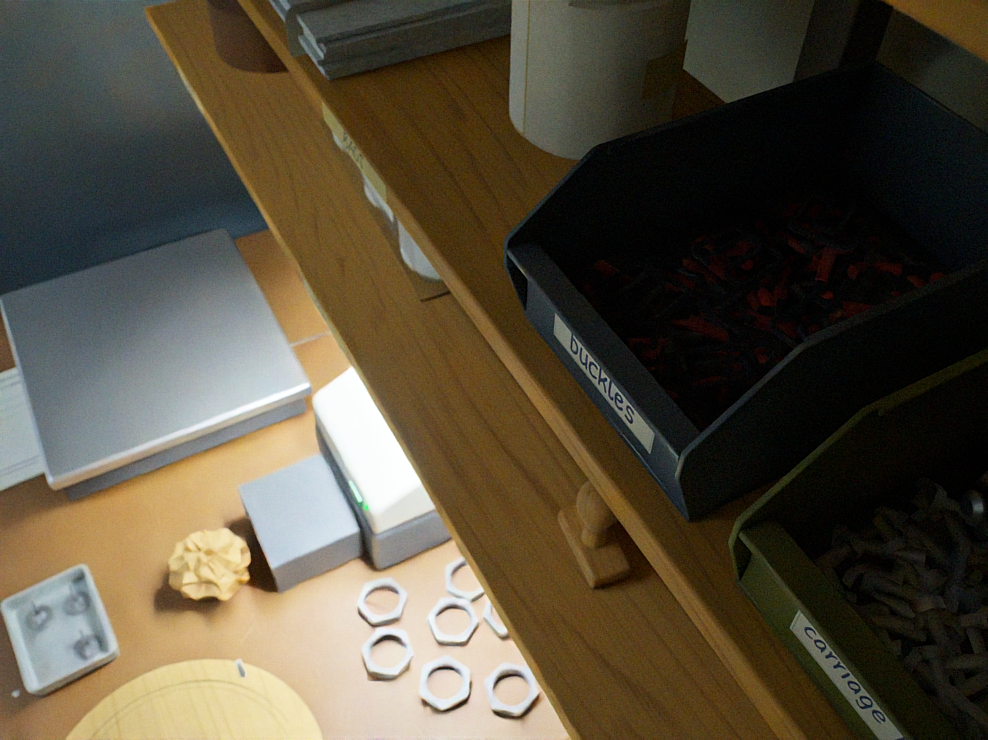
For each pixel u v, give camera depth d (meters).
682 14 0.515
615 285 0.459
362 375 0.798
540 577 0.670
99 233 1.540
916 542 0.362
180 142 1.484
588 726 0.600
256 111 1.056
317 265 0.887
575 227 0.449
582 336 0.398
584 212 0.445
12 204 1.448
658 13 0.495
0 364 1.336
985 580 0.360
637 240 0.479
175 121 1.456
